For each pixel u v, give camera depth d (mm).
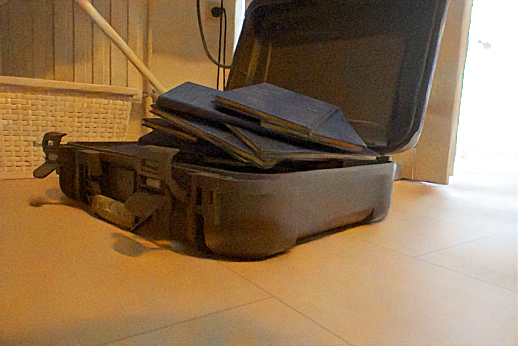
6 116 756
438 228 564
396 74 702
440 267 405
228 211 373
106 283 328
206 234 387
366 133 709
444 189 937
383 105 704
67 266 359
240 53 915
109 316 275
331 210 470
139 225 465
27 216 521
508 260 438
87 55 1218
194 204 388
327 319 286
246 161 494
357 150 482
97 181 553
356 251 443
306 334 264
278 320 281
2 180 770
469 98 1895
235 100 486
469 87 1893
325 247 452
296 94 631
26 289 309
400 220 602
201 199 394
